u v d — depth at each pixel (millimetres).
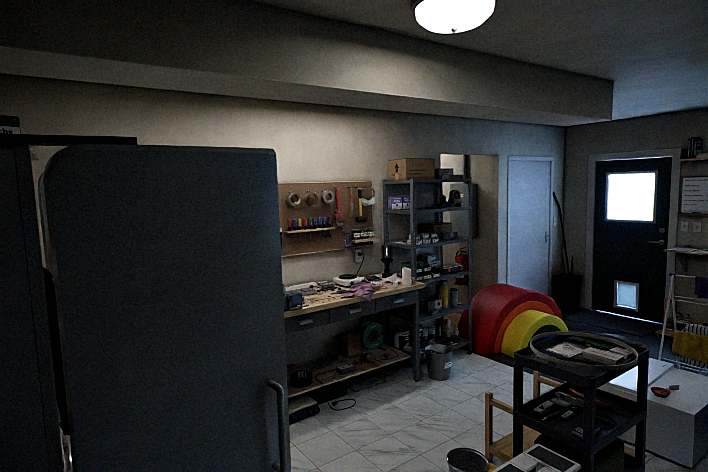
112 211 825
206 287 927
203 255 918
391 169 4289
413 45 2203
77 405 823
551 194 6088
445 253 6239
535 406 2635
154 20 1527
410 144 4560
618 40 2368
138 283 857
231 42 1683
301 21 1844
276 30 1783
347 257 4208
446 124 4839
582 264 6154
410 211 4076
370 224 4304
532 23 2062
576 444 2227
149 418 887
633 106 4621
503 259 5600
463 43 2323
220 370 958
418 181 4064
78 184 795
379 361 4015
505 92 2641
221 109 3420
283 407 1008
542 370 2341
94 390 834
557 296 6198
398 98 2249
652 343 4838
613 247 5809
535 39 2298
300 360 3993
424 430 3262
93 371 831
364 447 3074
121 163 826
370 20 1956
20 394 781
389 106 2473
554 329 4684
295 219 3780
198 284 917
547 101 2893
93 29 1428
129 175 834
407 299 3902
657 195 5355
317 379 3685
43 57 1416
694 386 3067
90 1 1418
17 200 758
